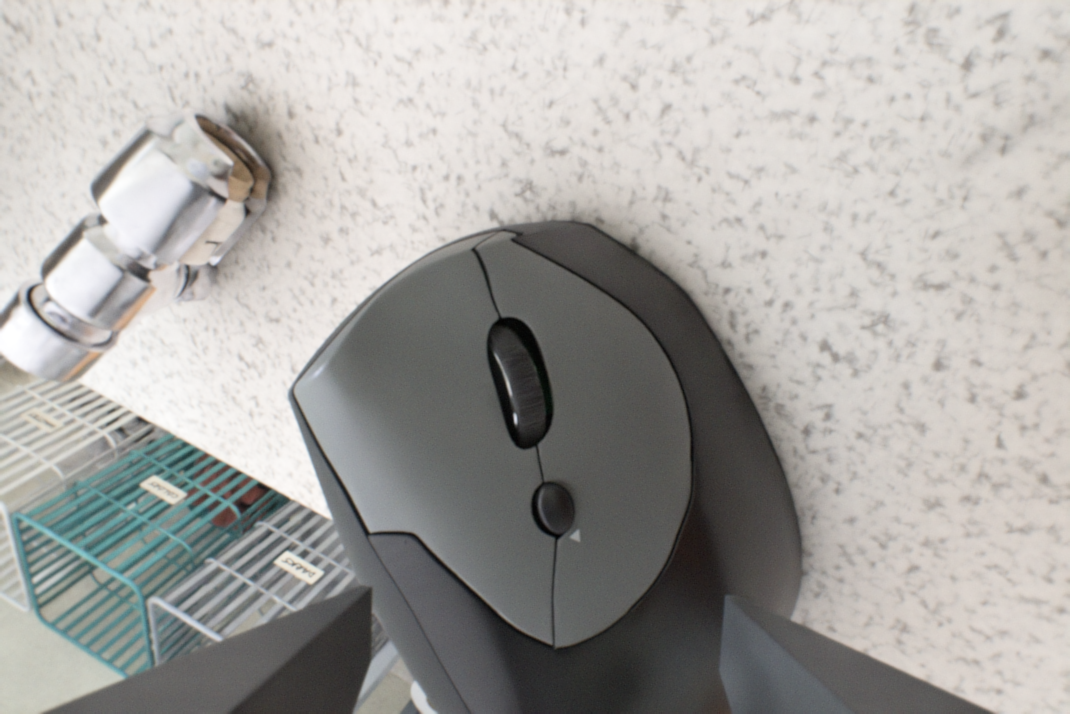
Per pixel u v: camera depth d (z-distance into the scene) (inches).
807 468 6.61
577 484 5.42
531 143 6.45
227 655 3.14
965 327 5.59
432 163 6.96
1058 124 4.86
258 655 3.16
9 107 9.14
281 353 8.92
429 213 7.20
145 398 10.47
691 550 5.75
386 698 70.81
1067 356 5.38
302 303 8.43
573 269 5.86
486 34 6.23
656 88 5.82
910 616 6.78
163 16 7.59
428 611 5.32
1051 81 4.78
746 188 5.84
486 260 5.62
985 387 5.70
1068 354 5.38
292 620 3.56
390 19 6.54
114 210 6.95
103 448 80.47
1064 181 4.97
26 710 65.46
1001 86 4.90
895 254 5.58
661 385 5.81
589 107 6.11
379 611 5.48
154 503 76.53
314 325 8.49
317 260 8.07
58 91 8.67
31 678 67.44
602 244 6.26
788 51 5.34
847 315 5.91
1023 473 5.85
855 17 5.08
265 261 8.40
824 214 5.68
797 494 6.76
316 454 5.34
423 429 5.16
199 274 8.42
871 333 5.89
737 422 6.25
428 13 6.37
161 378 10.12
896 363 5.91
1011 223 5.19
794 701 3.32
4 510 63.85
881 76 5.16
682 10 5.52
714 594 5.84
